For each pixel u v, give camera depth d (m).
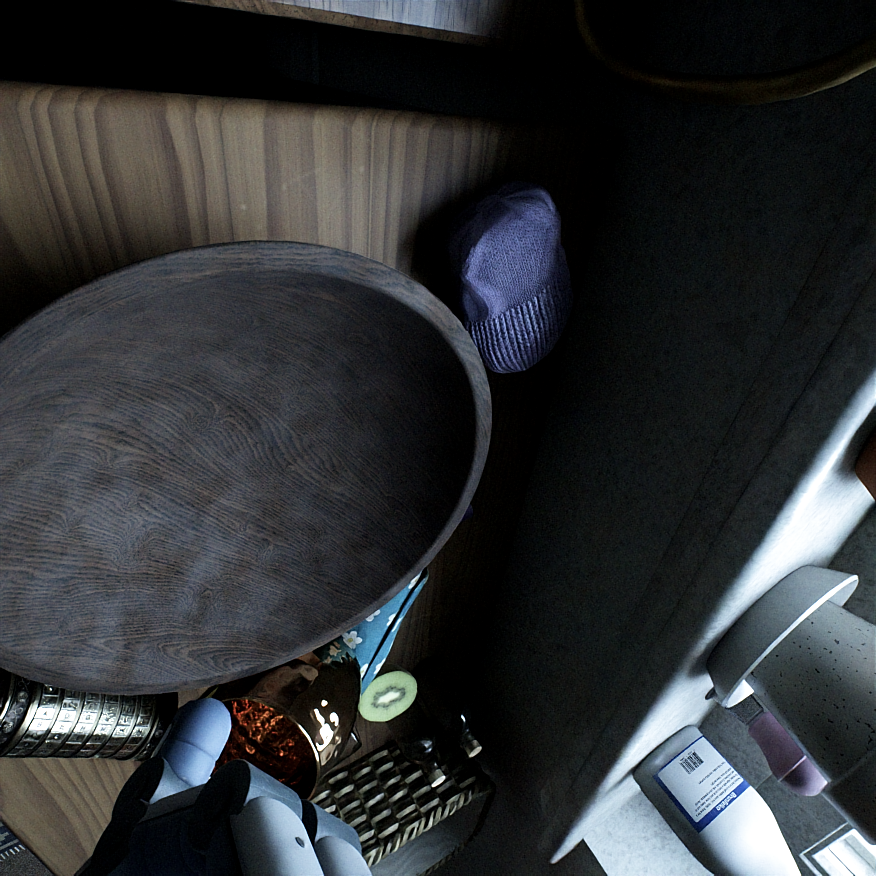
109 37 0.722
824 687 0.319
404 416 0.308
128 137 0.201
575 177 0.320
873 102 0.236
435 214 0.285
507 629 0.629
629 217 0.357
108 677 0.255
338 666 0.344
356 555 0.342
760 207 0.286
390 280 0.212
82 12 0.696
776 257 0.285
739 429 0.314
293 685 0.313
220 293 0.205
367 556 0.342
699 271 0.324
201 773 0.132
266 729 0.376
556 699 0.572
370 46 0.594
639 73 0.225
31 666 0.227
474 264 0.265
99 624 0.258
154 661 0.276
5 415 0.180
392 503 0.337
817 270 0.263
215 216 0.231
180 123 0.207
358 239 0.271
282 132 0.227
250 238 0.244
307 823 0.105
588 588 0.483
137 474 0.263
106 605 0.263
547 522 0.514
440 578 0.496
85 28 0.706
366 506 0.339
